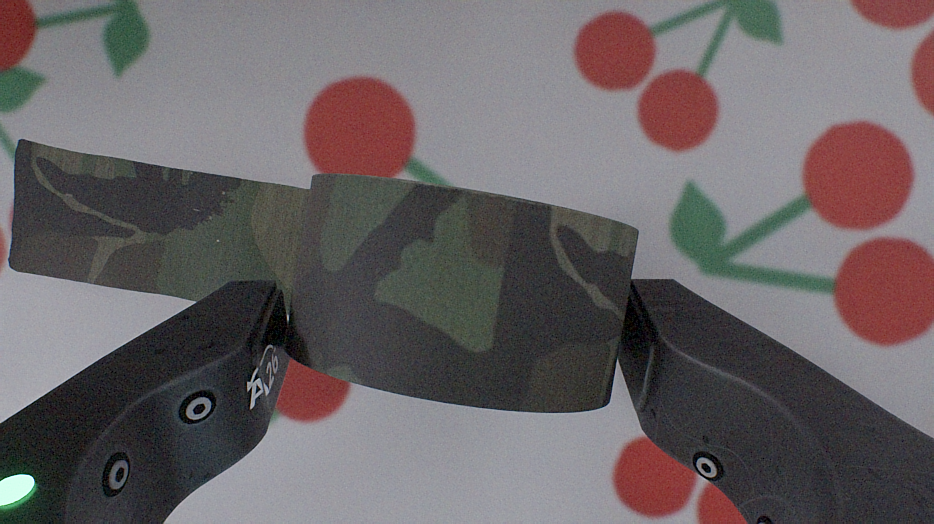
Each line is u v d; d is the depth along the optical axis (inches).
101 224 6.26
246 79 6.24
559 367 3.91
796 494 3.46
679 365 4.03
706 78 6.14
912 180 6.10
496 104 6.19
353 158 6.22
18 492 2.91
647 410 4.44
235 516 6.26
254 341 4.16
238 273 6.19
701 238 6.15
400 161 6.21
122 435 3.43
